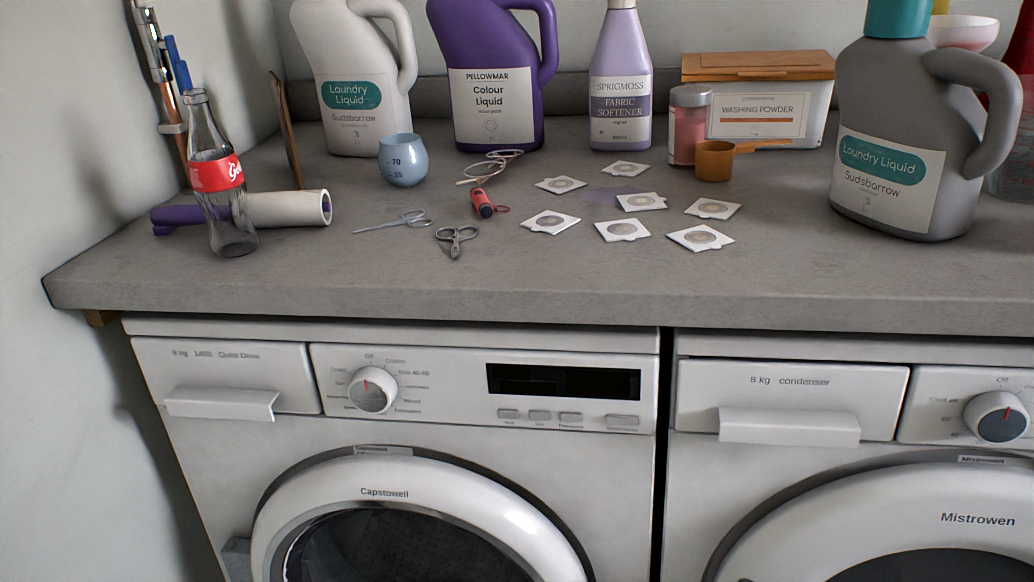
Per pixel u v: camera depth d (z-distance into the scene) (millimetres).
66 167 761
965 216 660
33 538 729
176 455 873
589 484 784
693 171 891
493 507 776
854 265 639
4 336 690
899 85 643
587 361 696
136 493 881
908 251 657
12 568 704
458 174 939
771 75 873
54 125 744
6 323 692
